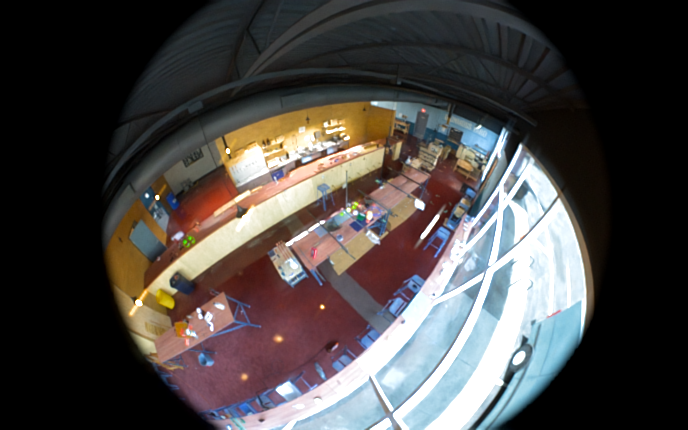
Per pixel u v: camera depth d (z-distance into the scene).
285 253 2.887
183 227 3.829
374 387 0.960
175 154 0.927
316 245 2.811
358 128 7.587
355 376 1.304
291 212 4.694
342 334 2.512
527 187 5.460
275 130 4.709
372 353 1.566
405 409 0.410
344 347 2.313
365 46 1.222
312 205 5.046
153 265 1.505
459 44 0.595
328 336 2.459
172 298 1.836
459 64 1.131
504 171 2.442
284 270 2.754
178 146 0.912
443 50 0.920
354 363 1.453
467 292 3.053
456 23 0.296
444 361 0.674
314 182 4.726
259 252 3.684
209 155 6.216
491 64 0.640
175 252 2.082
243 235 3.688
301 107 2.048
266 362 1.798
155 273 1.405
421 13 0.344
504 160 2.891
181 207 4.603
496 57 0.449
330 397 1.019
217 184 5.876
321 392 1.068
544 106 0.606
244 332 2.158
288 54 1.396
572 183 0.275
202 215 4.397
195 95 1.397
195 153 5.355
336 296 3.100
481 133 7.057
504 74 0.669
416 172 4.825
